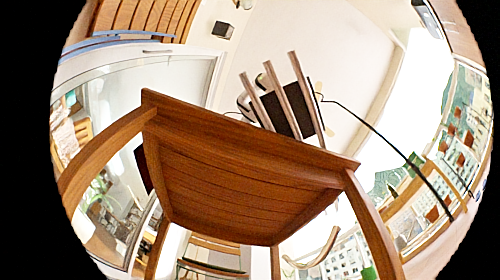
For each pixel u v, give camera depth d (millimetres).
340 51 1871
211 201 498
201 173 423
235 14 1092
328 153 404
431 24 337
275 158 387
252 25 1684
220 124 347
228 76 2013
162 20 223
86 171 64
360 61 1930
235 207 516
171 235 1262
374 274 679
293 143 381
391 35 1530
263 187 457
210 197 485
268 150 387
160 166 401
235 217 559
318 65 1983
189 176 431
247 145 378
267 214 547
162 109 318
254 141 373
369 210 266
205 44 857
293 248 3010
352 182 369
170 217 530
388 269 101
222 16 861
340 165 431
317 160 413
